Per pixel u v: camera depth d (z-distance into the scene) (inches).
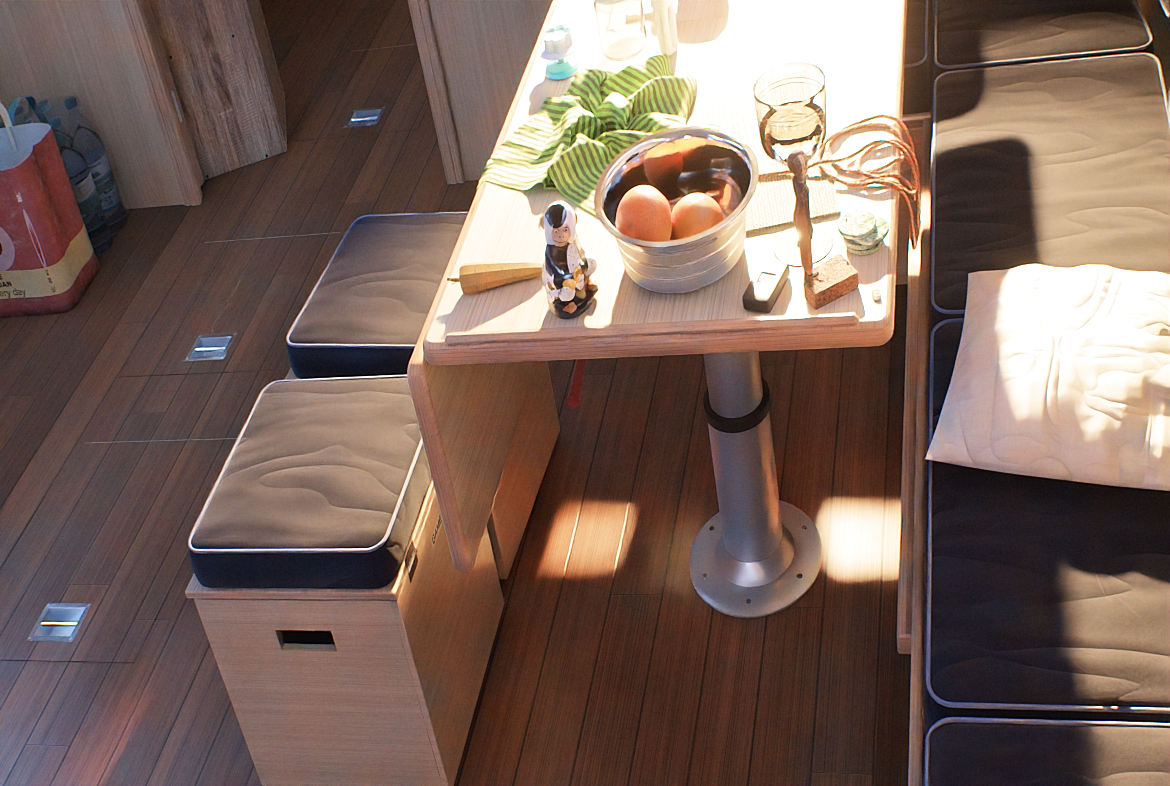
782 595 96.85
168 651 106.41
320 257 141.39
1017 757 62.81
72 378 135.52
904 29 84.69
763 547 97.36
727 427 92.47
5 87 152.73
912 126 108.04
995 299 78.80
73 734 102.47
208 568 85.39
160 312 140.52
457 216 105.39
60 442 128.50
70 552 117.13
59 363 137.88
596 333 69.15
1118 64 100.36
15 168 136.92
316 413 91.49
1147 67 99.50
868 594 95.84
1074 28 104.70
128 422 128.43
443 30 137.96
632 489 108.06
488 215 79.42
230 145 157.10
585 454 112.04
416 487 86.46
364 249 104.50
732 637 95.73
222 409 126.75
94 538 117.75
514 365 87.20
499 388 84.37
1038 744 63.09
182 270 145.35
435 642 88.77
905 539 80.75
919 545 77.40
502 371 84.97
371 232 105.94
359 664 86.60
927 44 109.09
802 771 87.09
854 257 69.47
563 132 80.90
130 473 122.98
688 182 74.52
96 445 126.98
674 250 68.14
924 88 107.61
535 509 108.79
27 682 107.31
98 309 143.46
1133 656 65.17
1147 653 65.11
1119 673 64.74
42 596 113.96
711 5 91.64
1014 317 76.58
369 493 85.08
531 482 107.90
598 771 90.34
